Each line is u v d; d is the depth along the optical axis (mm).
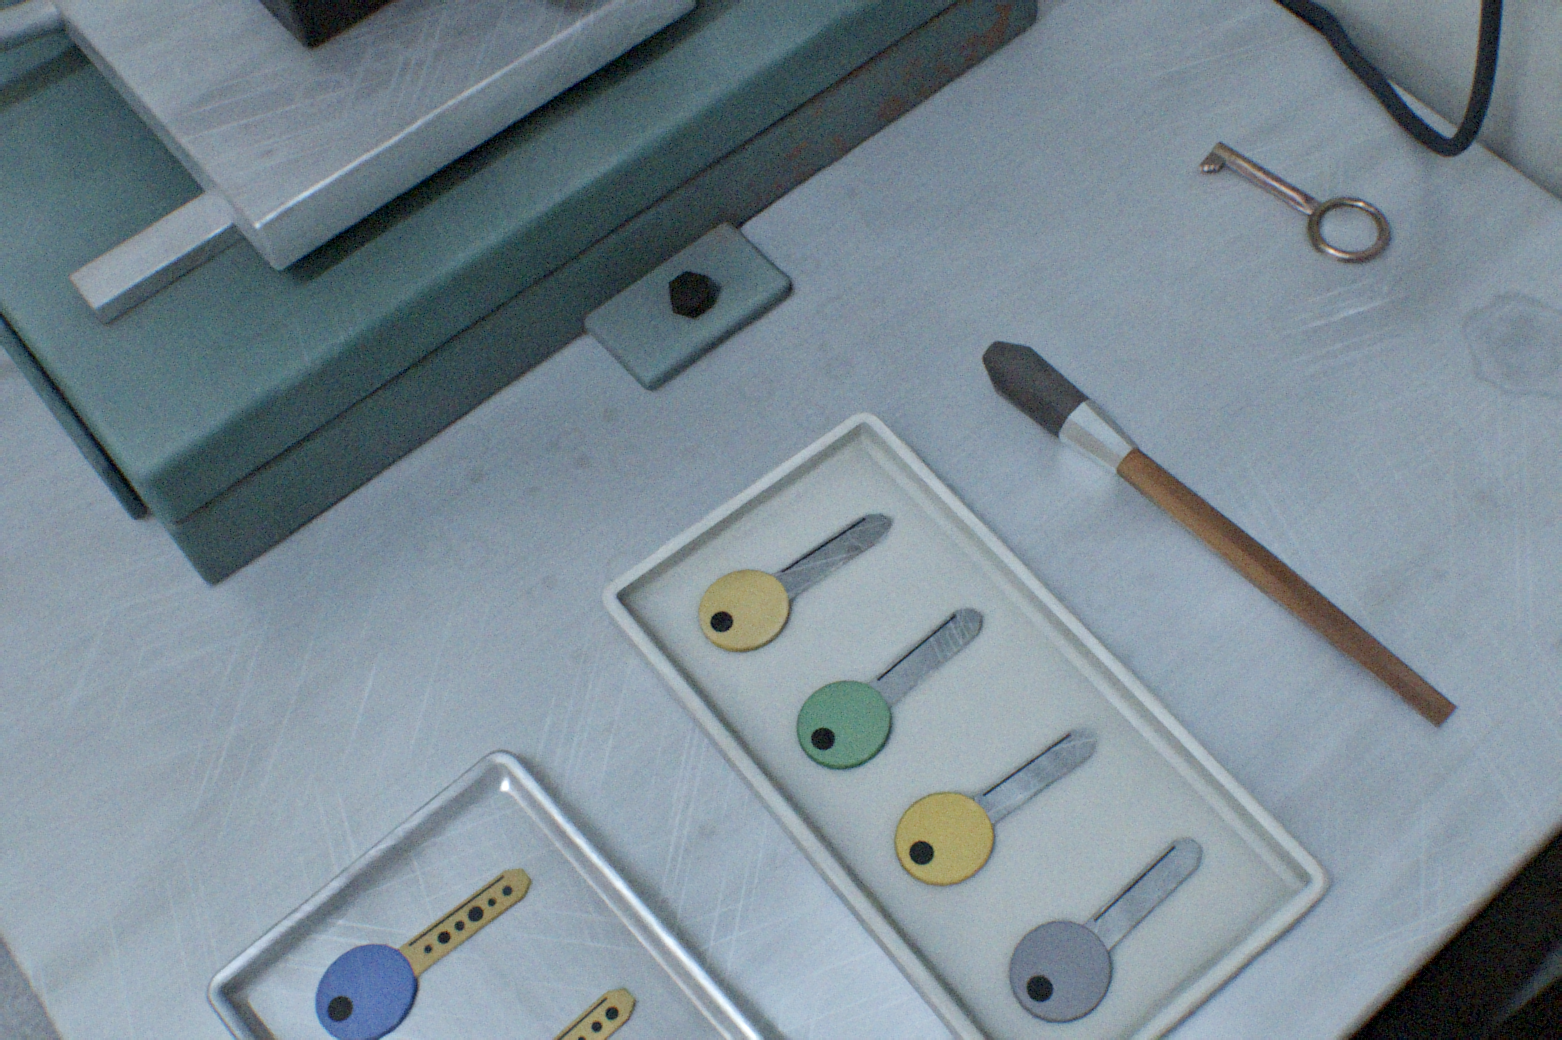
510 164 511
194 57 498
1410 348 536
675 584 505
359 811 480
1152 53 601
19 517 533
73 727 497
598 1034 439
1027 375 519
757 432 534
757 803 474
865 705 479
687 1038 440
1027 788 465
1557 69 538
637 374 539
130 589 518
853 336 549
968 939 449
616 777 480
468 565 516
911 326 550
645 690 493
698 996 444
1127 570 503
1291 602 486
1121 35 606
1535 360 531
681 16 523
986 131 588
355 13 497
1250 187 570
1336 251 550
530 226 502
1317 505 510
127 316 491
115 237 505
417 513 526
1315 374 533
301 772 486
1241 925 446
